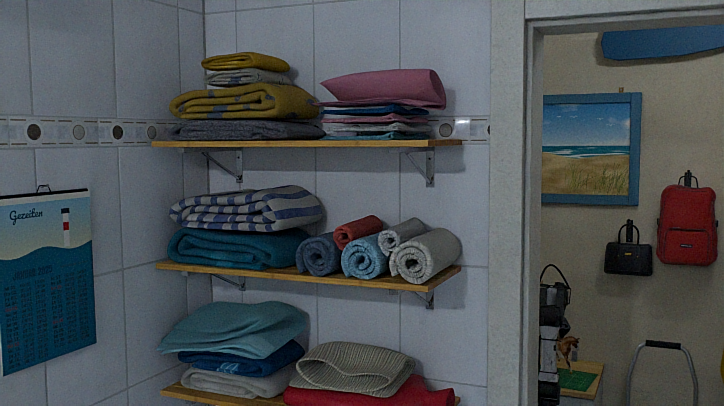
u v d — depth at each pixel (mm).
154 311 1528
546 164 2993
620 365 2956
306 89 1560
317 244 1330
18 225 1192
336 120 1297
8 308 1178
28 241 1211
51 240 1256
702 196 2671
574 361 2998
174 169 1574
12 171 1187
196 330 1485
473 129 1414
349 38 1506
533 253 1439
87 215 1332
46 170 1252
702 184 2767
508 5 1348
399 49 1463
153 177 1511
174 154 1572
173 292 1585
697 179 2773
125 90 1426
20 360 1203
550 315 2401
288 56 1570
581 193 2945
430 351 1495
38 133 1231
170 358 1583
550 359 2412
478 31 1392
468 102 1413
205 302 1696
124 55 1420
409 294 1503
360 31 1494
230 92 1399
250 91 1388
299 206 1449
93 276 1350
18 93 1194
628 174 2863
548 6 1318
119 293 1429
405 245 1270
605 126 2883
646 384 2920
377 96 1358
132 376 1472
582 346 3013
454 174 1439
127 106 1432
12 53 1180
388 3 1463
